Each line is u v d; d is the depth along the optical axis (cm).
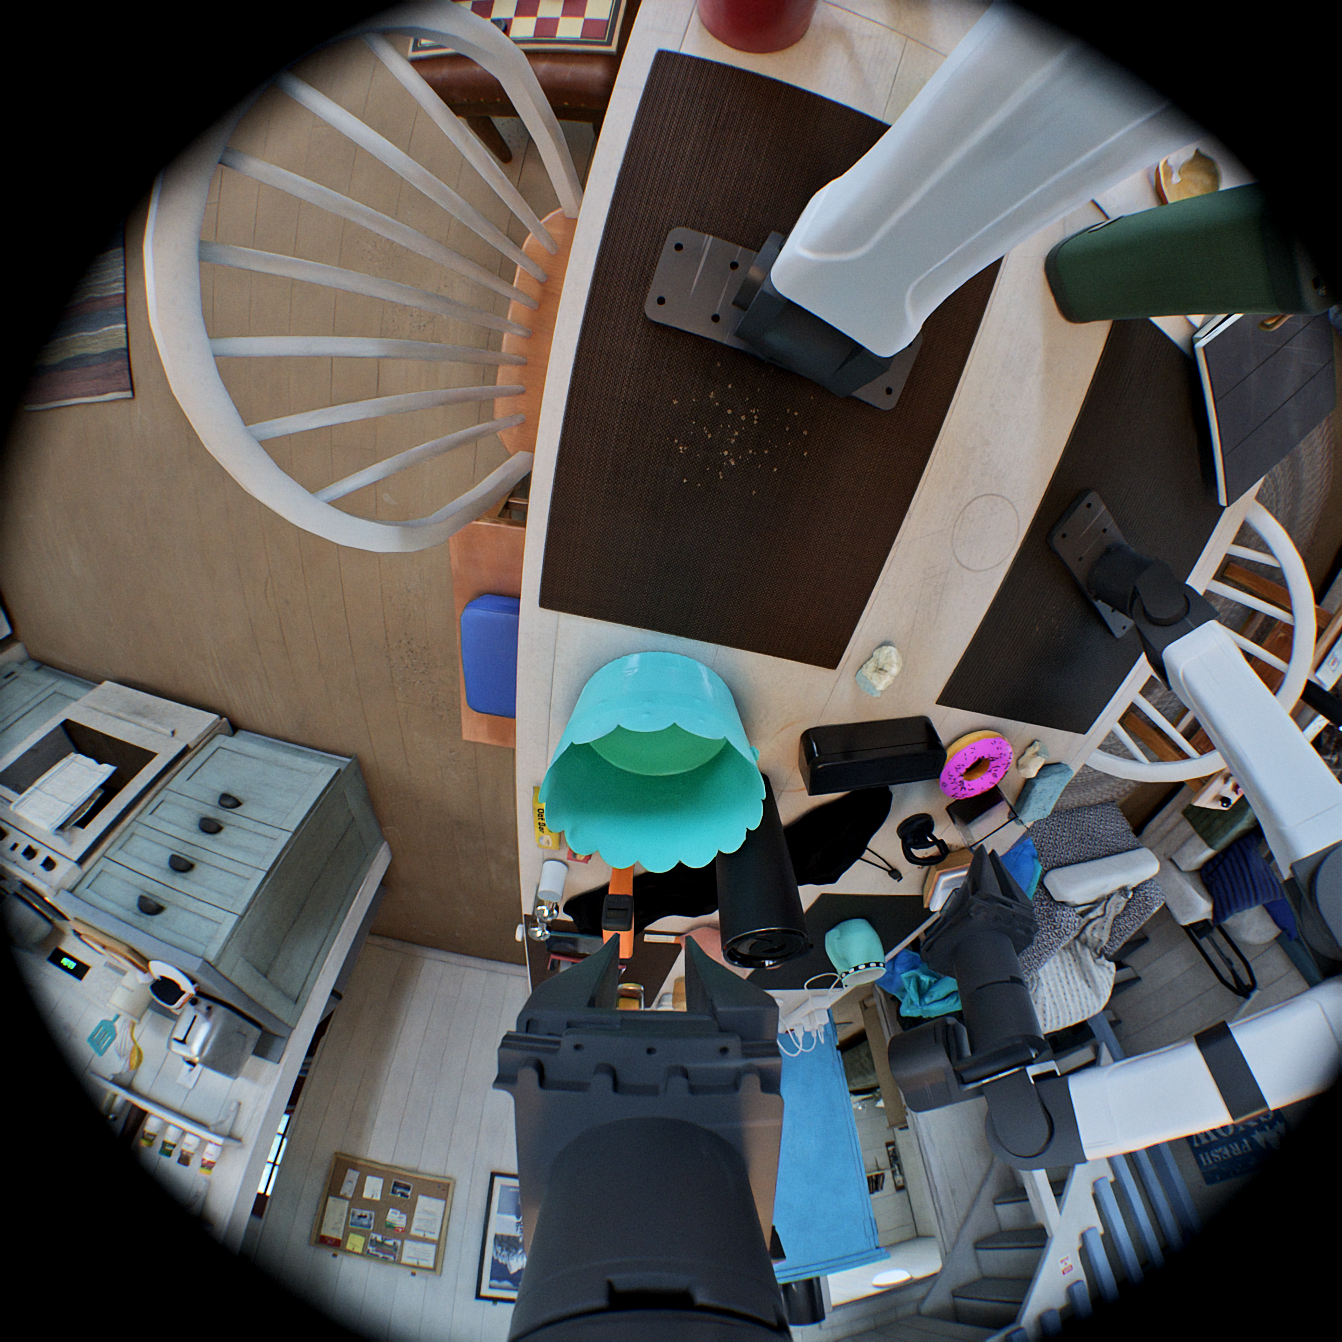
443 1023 201.8
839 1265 81.1
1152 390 28.6
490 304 76.6
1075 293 23.1
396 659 124.0
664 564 37.6
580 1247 5.1
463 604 70.7
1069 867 158.2
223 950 75.2
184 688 122.9
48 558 84.1
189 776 105.6
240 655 117.9
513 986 234.0
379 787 154.2
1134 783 185.1
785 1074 137.9
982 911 32.3
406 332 77.1
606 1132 8.6
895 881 69.1
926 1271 195.9
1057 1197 127.8
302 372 77.2
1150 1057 16.5
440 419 89.3
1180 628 27.3
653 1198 6.4
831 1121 124.3
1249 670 21.9
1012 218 7.7
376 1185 121.3
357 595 111.4
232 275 59.6
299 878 111.5
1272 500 101.2
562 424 30.8
